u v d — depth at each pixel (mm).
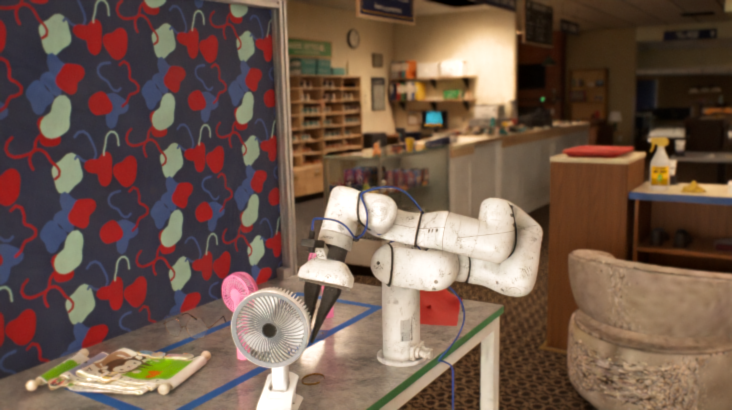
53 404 1465
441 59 11125
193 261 2128
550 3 10012
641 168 3623
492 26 10555
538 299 4554
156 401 1474
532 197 8003
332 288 1392
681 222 3588
